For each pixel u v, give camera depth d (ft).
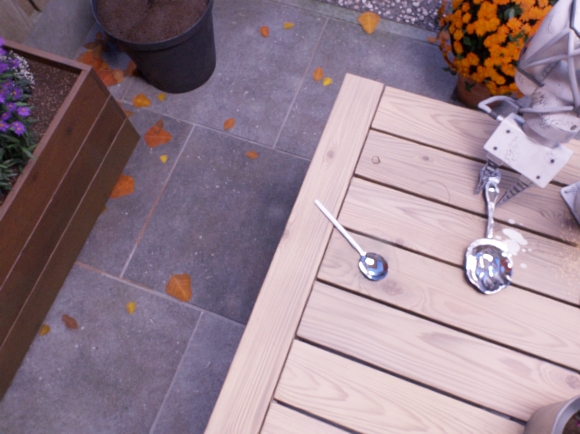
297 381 2.511
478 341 2.545
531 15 4.207
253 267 5.213
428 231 2.752
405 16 6.205
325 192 2.848
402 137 2.972
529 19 4.322
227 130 5.774
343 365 2.529
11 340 4.635
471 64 4.717
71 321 5.077
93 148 4.894
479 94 5.371
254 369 2.536
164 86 5.801
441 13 4.734
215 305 5.092
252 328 2.605
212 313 5.074
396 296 2.635
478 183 2.836
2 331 4.468
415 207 2.802
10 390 4.883
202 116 5.848
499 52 4.346
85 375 4.906
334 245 2.741
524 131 2.431
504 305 2.600
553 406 2.213
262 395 2.492
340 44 6.124
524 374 2.484
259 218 5.394
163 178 5.595
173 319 5.061
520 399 2.446
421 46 6.073
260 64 6.057
